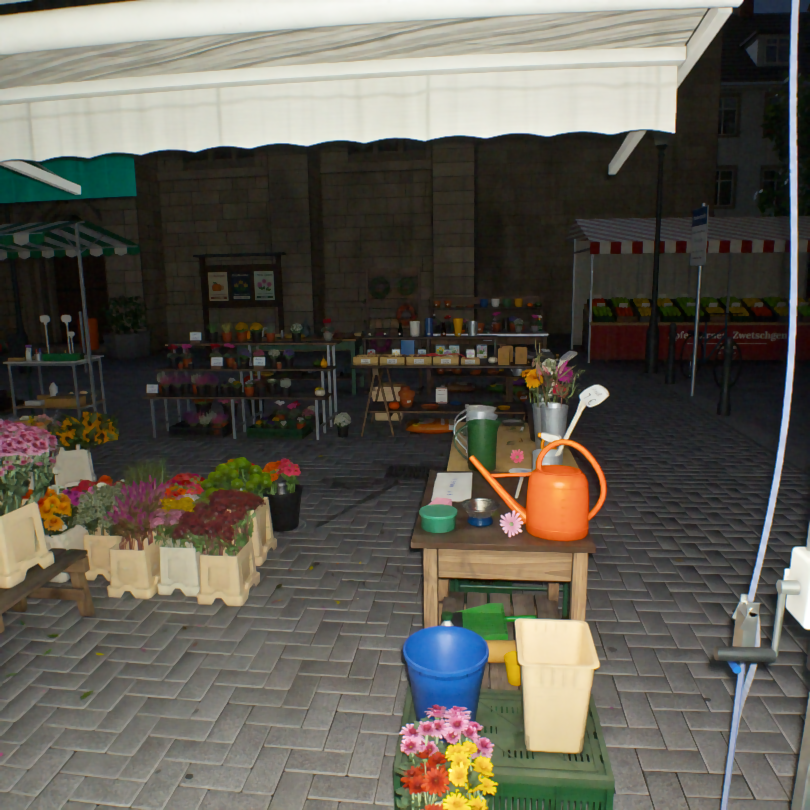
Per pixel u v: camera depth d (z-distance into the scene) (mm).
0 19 1531
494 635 2456
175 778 2116
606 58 1683
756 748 2197
